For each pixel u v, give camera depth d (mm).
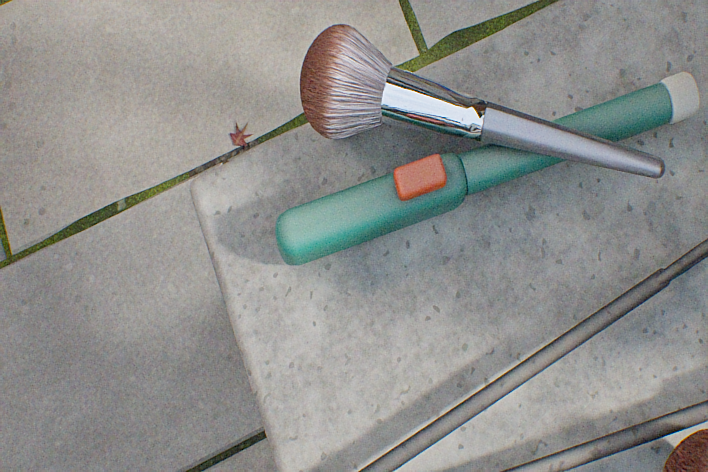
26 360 1174
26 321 1186
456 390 486
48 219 1220
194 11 1295
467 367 489
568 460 461
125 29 1288
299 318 495
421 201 482
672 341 493
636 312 497
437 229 507
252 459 1146
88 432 1152
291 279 500
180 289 1198
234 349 1179
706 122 524
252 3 1299
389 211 480
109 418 1157
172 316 1189
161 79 1270
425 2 1303
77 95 1263
